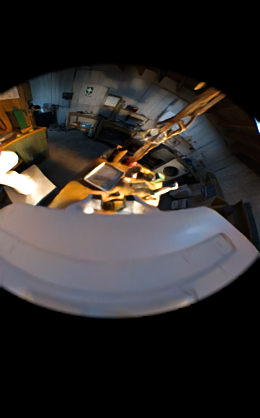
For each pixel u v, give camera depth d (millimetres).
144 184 635
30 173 464
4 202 675
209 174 1135
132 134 1355
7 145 324
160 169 1973
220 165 986
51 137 1483
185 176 2266
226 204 664
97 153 1760
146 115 973
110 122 1139
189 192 1612
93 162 673
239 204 397
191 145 1150
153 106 659
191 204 1549
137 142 1484
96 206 87
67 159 1444
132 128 1241
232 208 473
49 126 1539
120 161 785
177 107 470
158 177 725
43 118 1009
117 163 760
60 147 1479
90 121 1517
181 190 1686
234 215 426
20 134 374
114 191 641
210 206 1007
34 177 472
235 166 573
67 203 491
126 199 85
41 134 635
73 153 1542
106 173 671
